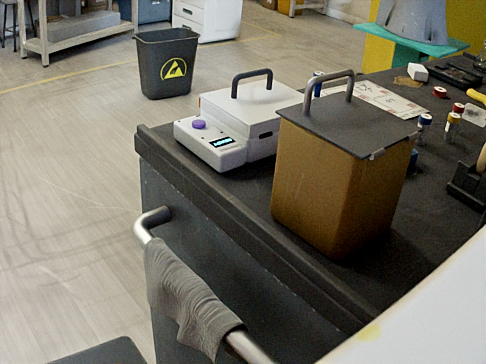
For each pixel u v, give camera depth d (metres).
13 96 2.799
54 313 1.404
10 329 1.317
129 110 2.685
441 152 0.653
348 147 0.385
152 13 4.241
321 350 0.448
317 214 0.436
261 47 3.873
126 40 3.861
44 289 1.486
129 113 2.652
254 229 0.471
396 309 0.095
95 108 2.687
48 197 1.926
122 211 1.891
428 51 1.359
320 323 0.437
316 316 0.439
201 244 0.581
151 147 0.609
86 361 0.741
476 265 0.107
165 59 2.687
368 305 0.380
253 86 0.649
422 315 0.093
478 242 0.115
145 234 0.569
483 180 0.519
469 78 0.929
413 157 0.598
